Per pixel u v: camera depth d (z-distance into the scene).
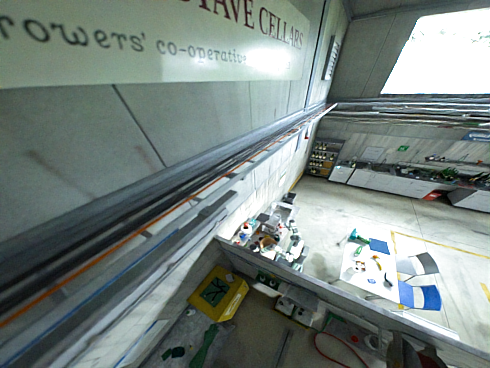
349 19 2.840
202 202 0.739
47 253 0.533
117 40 0.503
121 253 0.830
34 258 0.509
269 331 2.174
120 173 0.678
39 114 0.437
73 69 0.452
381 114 3.693
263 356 1.963
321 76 2.801
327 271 2.847
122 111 0.598
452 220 3.691
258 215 2.567
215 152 1.154
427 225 3.608
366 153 4.621
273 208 3.237
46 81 0.421
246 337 2.131
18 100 0.399
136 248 0.527
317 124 4.388
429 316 2.207
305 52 1.794
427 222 3.683
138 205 0.756
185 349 1.537
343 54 3.337
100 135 0.571
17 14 0.346
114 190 0.684
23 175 0.455
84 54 0.457
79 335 0.444
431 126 3.449
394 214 3.959
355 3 2.765
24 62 0.380
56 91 0.446
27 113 0.419
